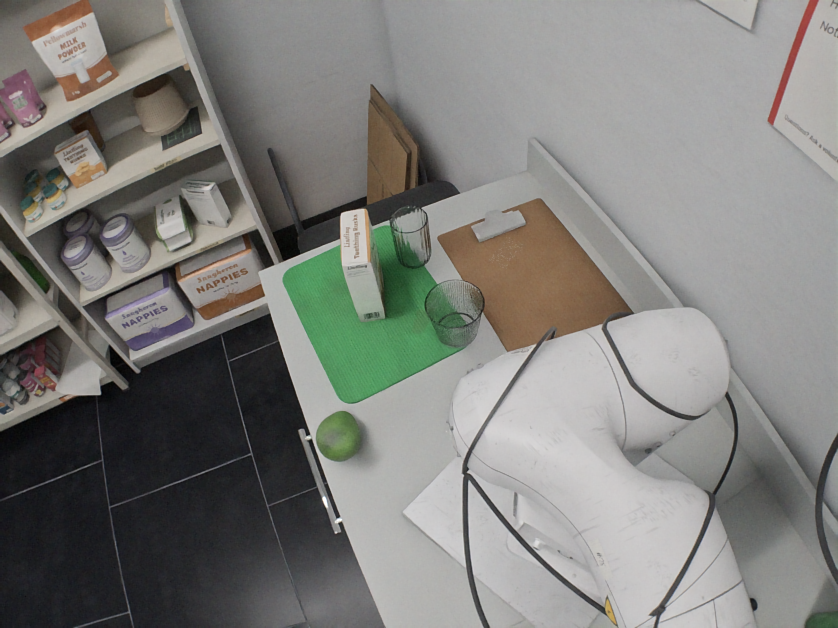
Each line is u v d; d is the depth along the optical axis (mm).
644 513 355
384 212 1515
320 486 885
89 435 1895
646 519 353
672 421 419
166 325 1955
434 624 660
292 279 1023
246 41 1601
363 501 773
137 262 1699
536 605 649
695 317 437
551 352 432
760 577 623
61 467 1821
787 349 628
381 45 1811
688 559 330
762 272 631
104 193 1433
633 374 408
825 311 539
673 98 665
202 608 1496
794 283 578
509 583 671
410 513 744
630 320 447
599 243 966
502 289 958
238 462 1786
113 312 1815
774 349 654
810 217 516
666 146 726
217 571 1568
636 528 354
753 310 675
